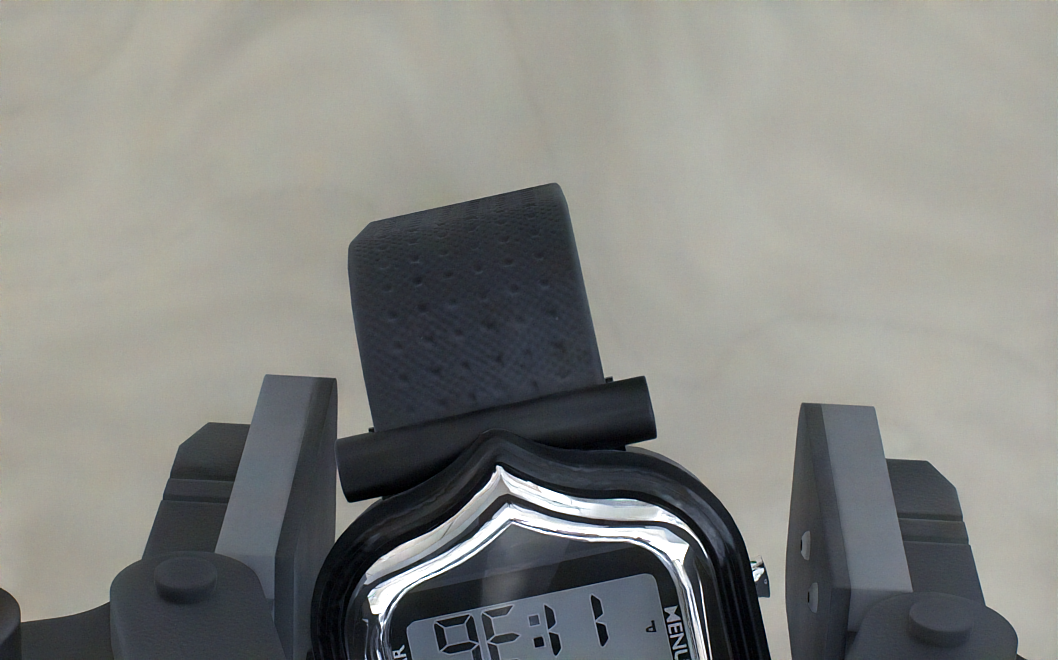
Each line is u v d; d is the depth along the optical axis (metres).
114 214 0.295
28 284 0.296
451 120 0.293
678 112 0.292
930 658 0.202
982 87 0.290
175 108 0.293
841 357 0.294
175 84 0.293
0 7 0.293
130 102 0.294
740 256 0.293
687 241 0.293
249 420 0.296
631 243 0.293
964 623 0.204
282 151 0.294
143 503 0.298
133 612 0.205
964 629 0.203
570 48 0.291
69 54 0.293
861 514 0.225
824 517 0.224
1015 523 0.295
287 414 0.239
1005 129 0.291
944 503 0.235
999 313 0.293
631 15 0.291
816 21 0.290
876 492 0.229
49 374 0.297
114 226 0.295
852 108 0.291
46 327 0.296
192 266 0.295
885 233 0.292
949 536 0.230
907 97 0.291
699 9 0.291
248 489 0.226
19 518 0.298
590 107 0.292
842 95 0.291
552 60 0.292
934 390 0.294
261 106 0.293
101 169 0.294
